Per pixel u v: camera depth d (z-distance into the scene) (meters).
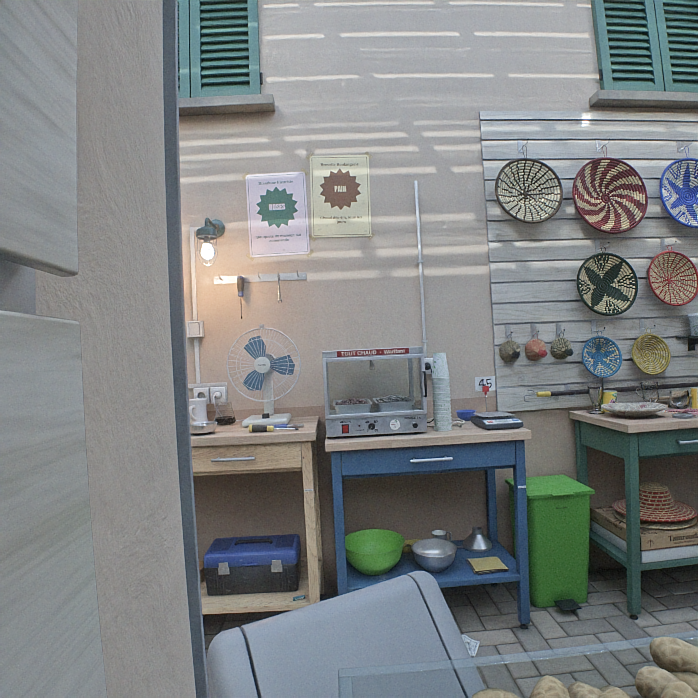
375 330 2.335
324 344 2.325
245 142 2.322
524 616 1.891
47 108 0.092
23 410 0.082
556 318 2.349
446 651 0.632
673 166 2.324
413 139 2.351
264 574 1.934
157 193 0.208
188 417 0.319
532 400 2.340
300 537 2.311
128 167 0.178
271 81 2.329
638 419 1.974
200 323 2.266
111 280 0.160
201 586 2.015
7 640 0.073
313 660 0.567
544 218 2.266
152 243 0.200
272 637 0.571
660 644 0.164
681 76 2.377
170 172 0.319
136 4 0.187
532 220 2.264
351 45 2.345
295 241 2.323
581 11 2.392
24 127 0.085
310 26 2.340
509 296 2.341
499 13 2.375
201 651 0.316
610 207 2.335
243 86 2.292
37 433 0.086
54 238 0.094
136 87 0.187
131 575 0.161
